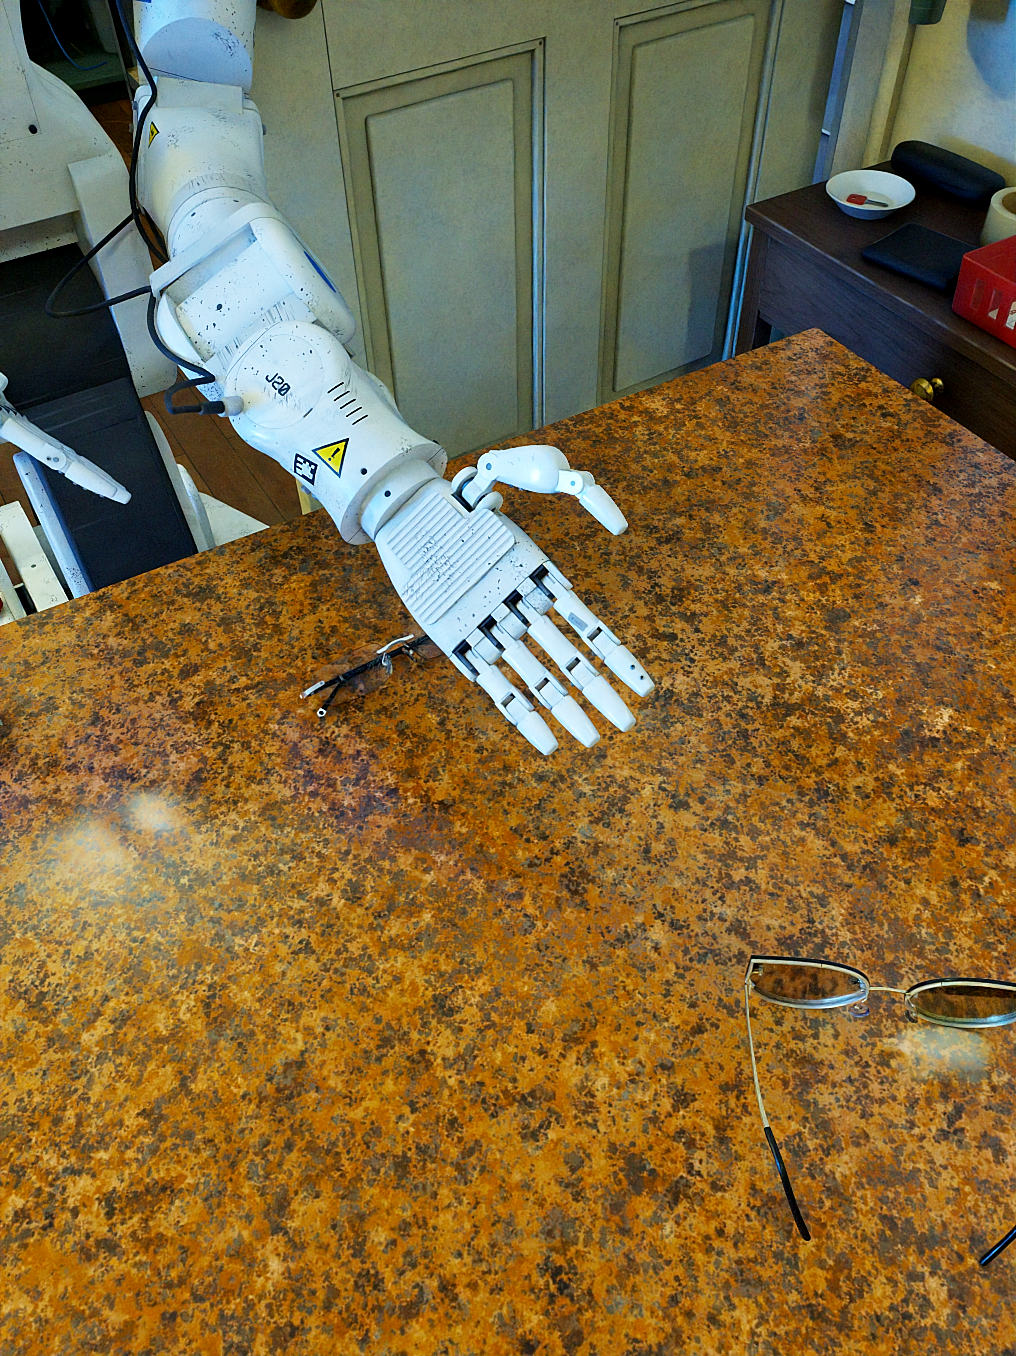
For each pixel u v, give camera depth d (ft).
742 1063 1.936
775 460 3.071
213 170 2.543
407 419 5.204
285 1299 1.703
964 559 2.788
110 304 2.350
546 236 4.961
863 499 2.952
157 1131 1.877
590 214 5.018
